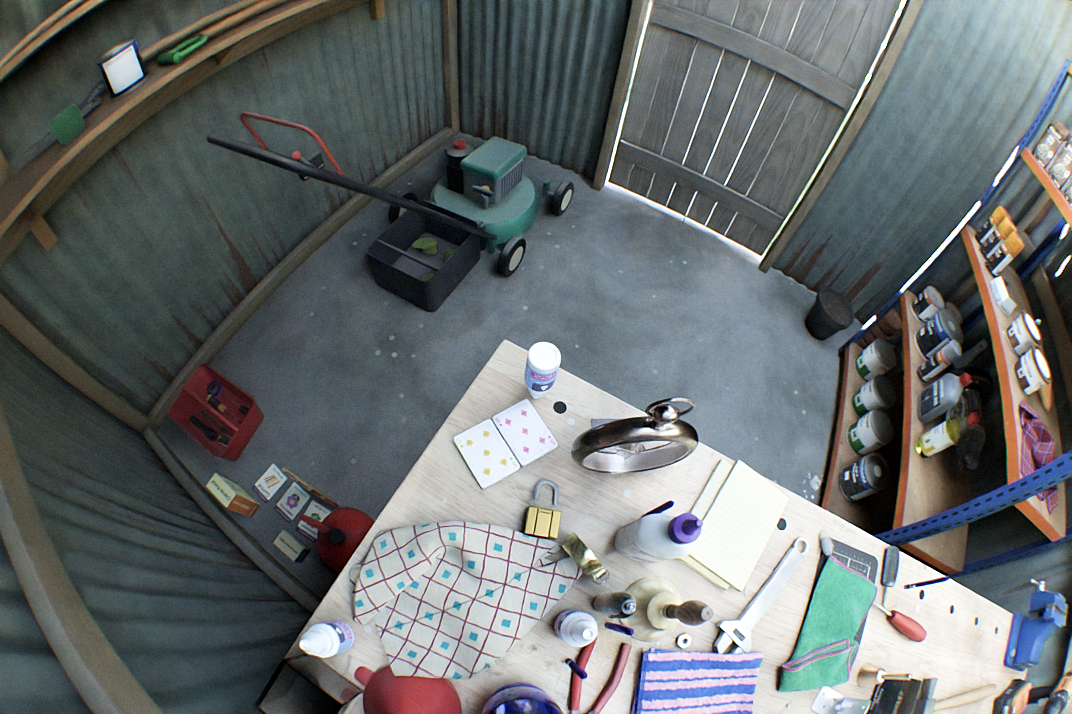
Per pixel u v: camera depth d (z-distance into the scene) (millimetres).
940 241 1280
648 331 1731
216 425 1384
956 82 772
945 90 833
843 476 1330
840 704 369
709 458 555
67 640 190
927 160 1093
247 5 763
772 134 1493
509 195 1844
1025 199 822
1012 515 683
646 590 446
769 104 1396
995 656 346
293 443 1390
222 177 1217
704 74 1451
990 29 496
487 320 1699
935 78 830
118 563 468
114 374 1087
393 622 424
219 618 640
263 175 1388
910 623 400
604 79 1700
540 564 473
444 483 517
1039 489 411
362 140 1777
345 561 1031
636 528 418
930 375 1047
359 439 1423
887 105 1065
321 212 1804
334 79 1414
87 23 417
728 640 421
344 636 382
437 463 528
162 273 1160
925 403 997
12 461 297
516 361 608
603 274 1863
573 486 527
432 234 1874
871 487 1187
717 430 1534
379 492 1340
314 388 1500
